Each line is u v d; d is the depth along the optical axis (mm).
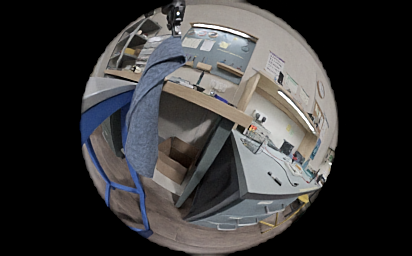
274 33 376
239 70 603
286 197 123
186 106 817
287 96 411
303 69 435
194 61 669
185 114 840
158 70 139
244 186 146
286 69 529
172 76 754
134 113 140
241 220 217
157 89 162
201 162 286
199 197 507
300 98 574
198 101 193
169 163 533
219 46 589
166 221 314
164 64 143
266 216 202
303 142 626
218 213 196
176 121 876
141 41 513
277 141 760
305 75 453
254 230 309
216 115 797
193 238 226
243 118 188
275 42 439
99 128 537
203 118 810
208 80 722
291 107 514
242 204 160
